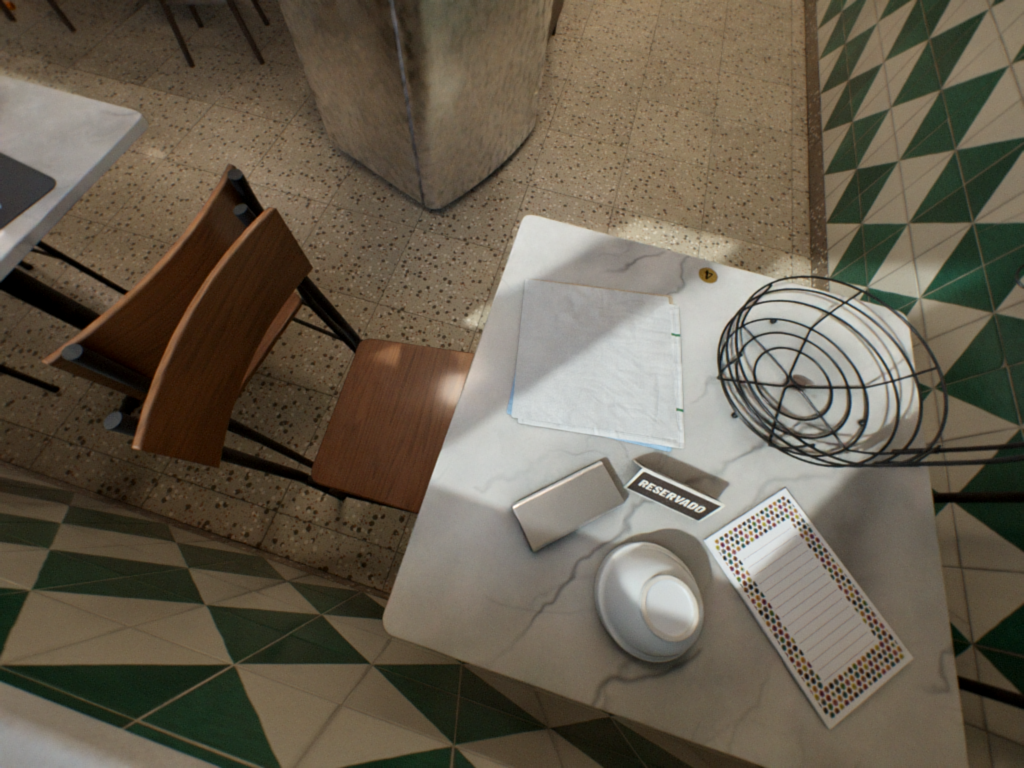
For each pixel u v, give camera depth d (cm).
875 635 47.4
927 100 129.7
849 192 153.6
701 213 172.0
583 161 181.2
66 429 125.2
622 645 44.6
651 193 175.3
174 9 212.1
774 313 65.2
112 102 182.7
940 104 124.3
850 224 148.0
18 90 77.6
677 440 55.9
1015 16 108.7
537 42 143.1
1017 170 96.9
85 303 142.5
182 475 121.4
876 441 57.4
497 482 52.8
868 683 45.5
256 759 34.8
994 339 91.3
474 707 58.4
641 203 172.8
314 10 118.7
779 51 221.3
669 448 55.5
